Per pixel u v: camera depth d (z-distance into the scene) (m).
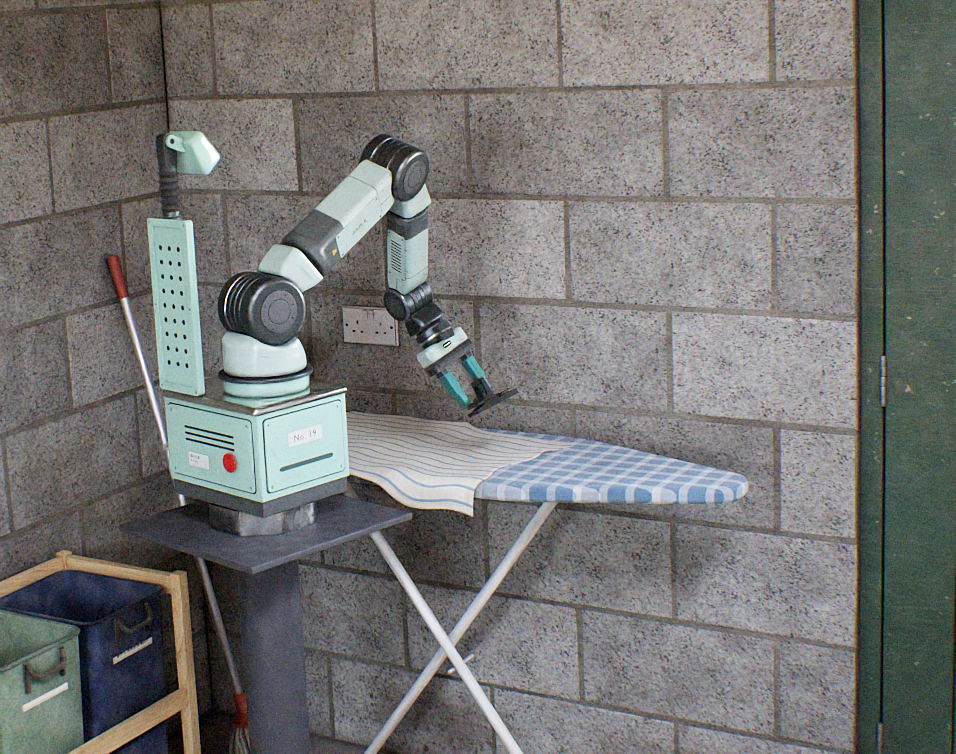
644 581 3.593
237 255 4.056
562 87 3.500
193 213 4.108
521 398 3.686
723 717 3.544
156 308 2.929
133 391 4.045
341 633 4.082
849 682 3.369
